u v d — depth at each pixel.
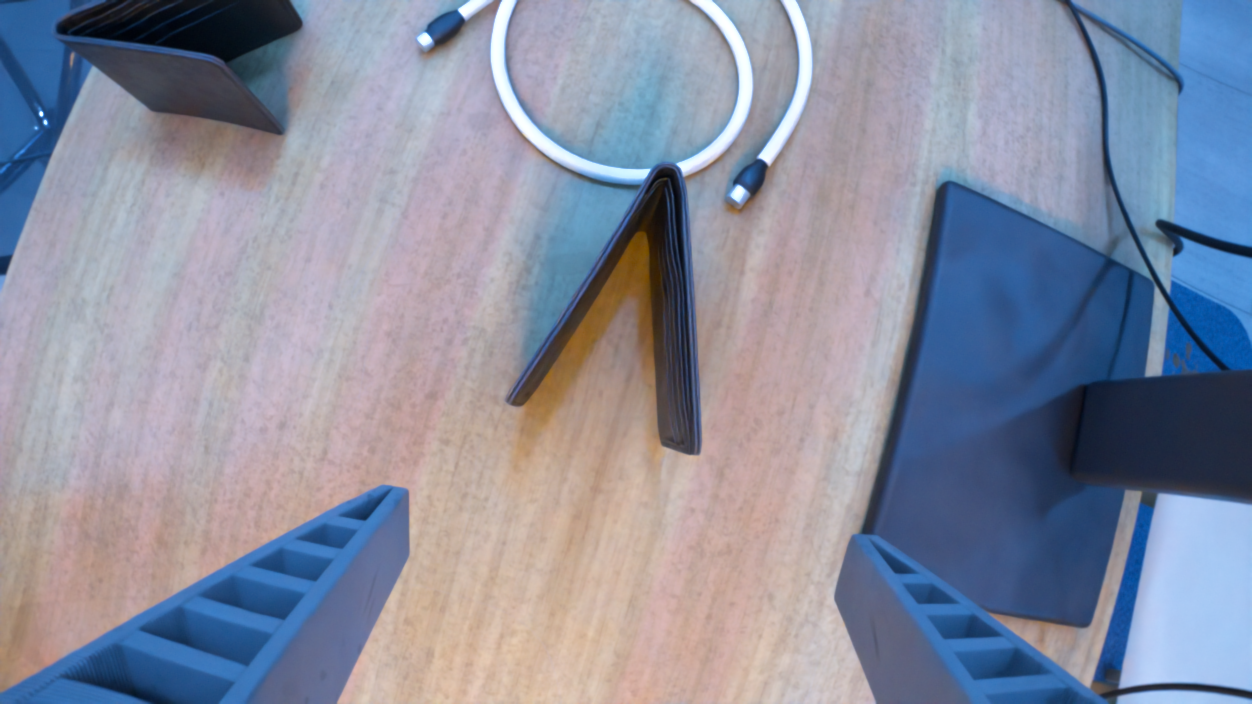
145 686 0.051
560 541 0.314
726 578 0.317
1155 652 0.625
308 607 0.064
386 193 0.325
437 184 0.328
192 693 0.050
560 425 0.320
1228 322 1.179
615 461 0.320
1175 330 1.163
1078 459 0.314
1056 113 0.362
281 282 0.317
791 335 0.332
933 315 0.325
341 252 0.321
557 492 0.316
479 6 0.329
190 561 0.297
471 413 0.317
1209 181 1.216
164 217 0.315
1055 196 0.355
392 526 0.092
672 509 0.319
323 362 0.314
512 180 0.331
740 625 0.315
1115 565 0.333
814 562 0.321
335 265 0.320
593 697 0.306
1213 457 0.224
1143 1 0.383
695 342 0.239
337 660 0.070
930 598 0.084
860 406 0.331
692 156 0.339
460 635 0.305
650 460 0.321
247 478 0.305
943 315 0.325
